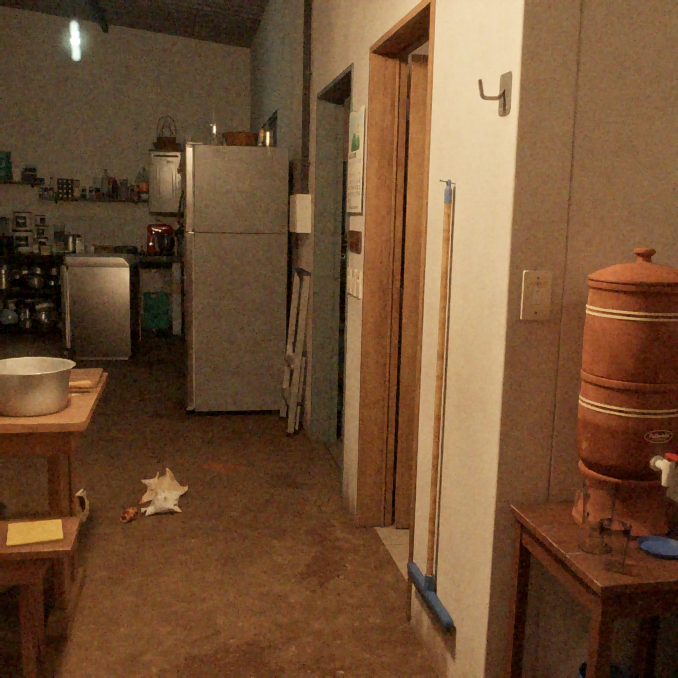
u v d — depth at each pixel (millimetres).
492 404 1982
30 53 8814
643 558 1647
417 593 2643
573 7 1805
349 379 3728
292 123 5647
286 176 5225
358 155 3422
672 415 1698
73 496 2813
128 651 2507
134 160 9218
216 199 5165
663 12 1848
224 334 5322
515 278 1888
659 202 1926
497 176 1937
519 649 1977
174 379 6630
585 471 1804
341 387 5636
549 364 1942
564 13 1803
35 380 2324
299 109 5296
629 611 1563
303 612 2788
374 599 2896
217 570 3101
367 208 3327
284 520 3629
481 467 2059
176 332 9079
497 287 1944
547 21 1799
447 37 2295
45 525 2349
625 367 1687
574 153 1865
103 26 8591
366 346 3426
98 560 3159
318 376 4815
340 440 4948
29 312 8873
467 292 2153
